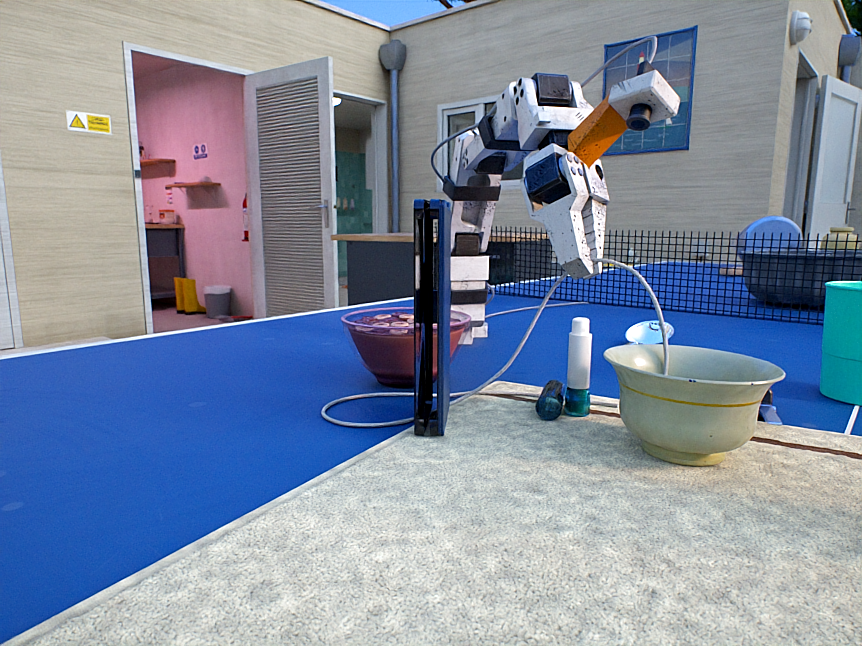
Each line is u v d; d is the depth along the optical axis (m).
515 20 4.748
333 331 0.812
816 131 4.661
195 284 5.812
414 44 5.454
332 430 0.423
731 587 0.235
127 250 3.992
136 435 0.413
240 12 4.433
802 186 4.767
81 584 0.243
